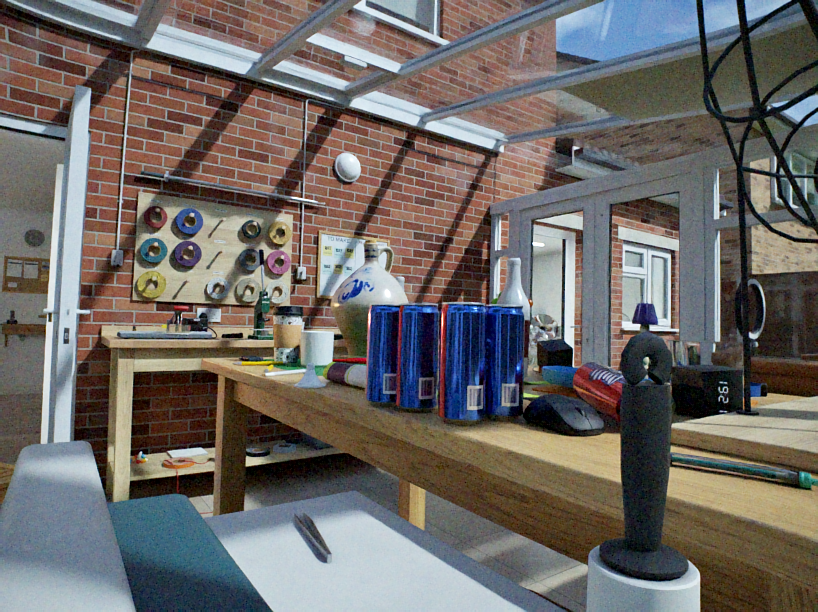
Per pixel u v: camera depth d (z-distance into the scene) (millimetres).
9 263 6253
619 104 3345
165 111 3165
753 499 355
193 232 3202
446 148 4466
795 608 333
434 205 4376
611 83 2987
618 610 233
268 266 3475
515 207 4493
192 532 323
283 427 3564
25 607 173
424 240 4307
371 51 4043
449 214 4471
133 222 3053
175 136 3198
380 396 708
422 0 4589
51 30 2829
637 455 247
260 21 3526
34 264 6401
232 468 1441
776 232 603
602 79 2964
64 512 250
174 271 3166
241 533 518
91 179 2927
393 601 398
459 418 594
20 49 2752
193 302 3227
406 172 4214
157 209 3034
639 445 247
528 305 1201
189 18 3252
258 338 2980
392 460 769
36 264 6414
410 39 4266
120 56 3019
